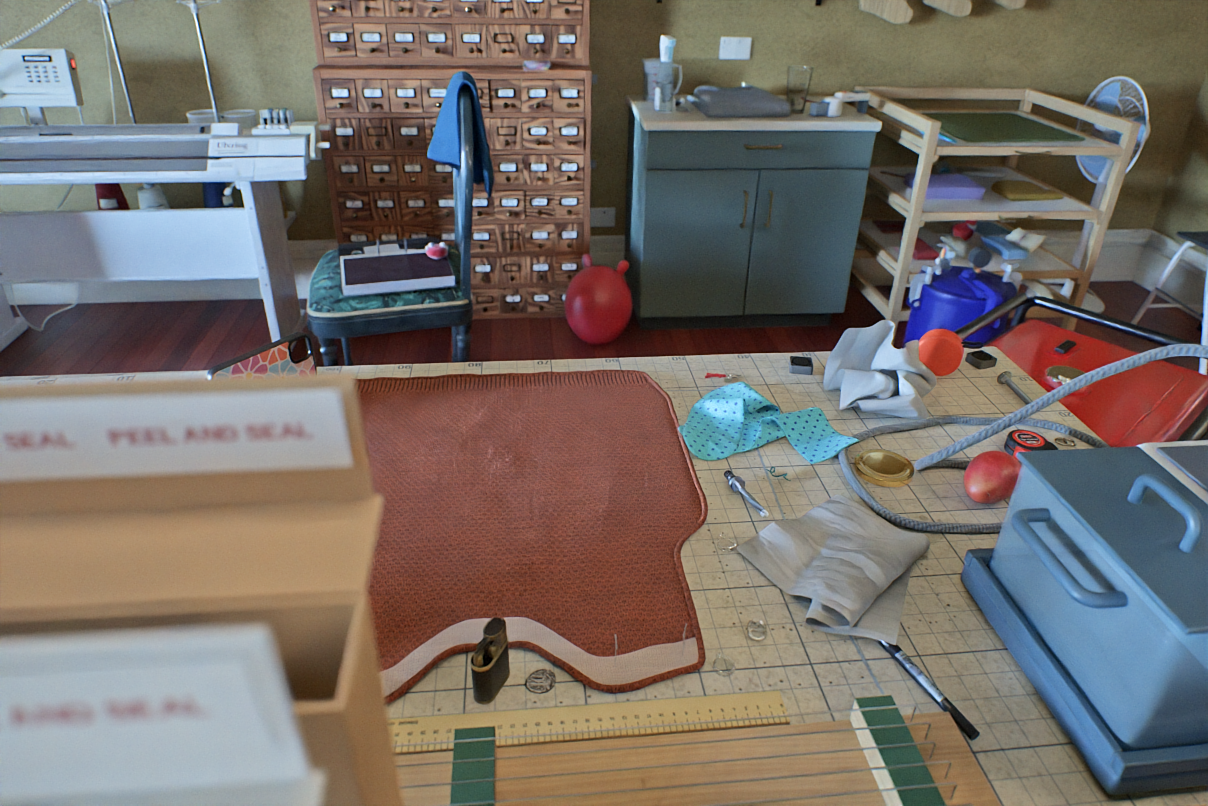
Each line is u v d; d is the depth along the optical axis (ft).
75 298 10.750
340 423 0.876
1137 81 10.887
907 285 9.492
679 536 2.807
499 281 10.386
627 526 2.856
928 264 9.743
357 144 9.360
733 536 2.845
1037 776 2.051
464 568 2.649
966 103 10.794
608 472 3.122
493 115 9.366
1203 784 1.993
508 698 2.229
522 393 3.639
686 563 2.719
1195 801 1.996
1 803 0.606
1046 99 10.254
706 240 9.672
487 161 7.539
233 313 10.608
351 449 0.899
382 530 2.806
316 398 0.855
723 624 2.484
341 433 0.883
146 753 0.588
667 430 3.400
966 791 1.969
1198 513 1.954
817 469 3.210
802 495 3.060
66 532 0.878
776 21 10.030
